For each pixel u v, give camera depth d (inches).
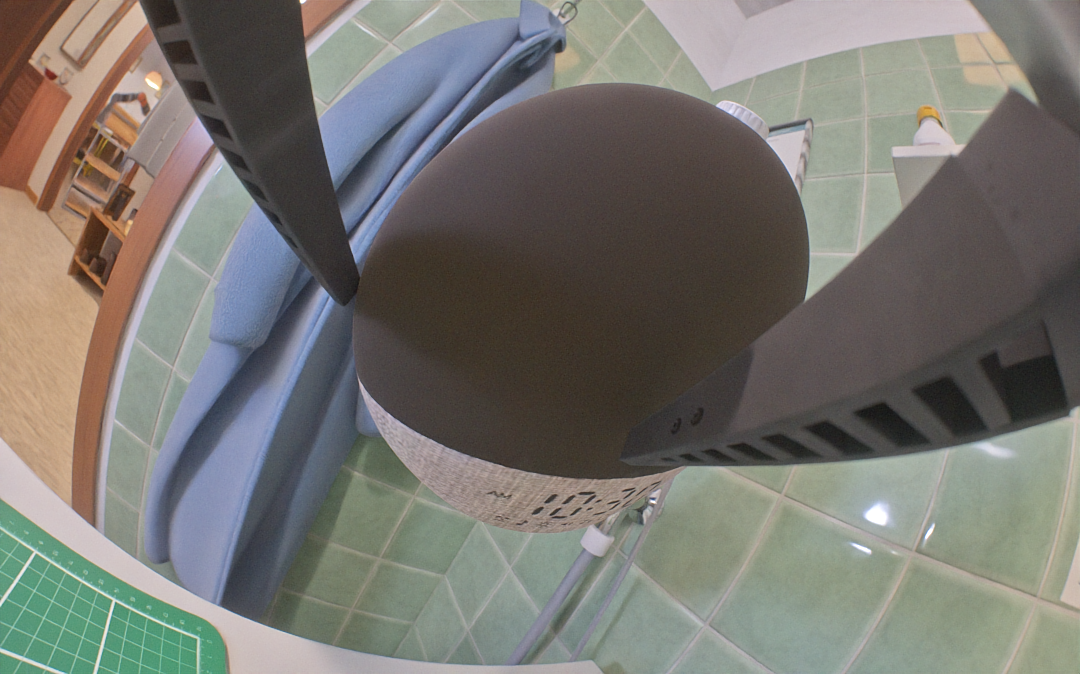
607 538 14.22
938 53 9.41
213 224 14.55
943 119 9.52
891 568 6.50
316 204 2.65
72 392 21.79
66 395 20.16
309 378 14.58
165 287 13.41
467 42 16.03
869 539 7.78
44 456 11.39
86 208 51.71
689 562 12.74
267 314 12.33
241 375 14.57
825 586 8.10
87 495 9.41
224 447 13.60
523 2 18.09
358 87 14.31
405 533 22.44
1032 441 3.38
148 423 13.18
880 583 6.53
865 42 16.32
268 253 11.83
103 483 10.82
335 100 16.84
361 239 14.21
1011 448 4.18
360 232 14.64
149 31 36.21
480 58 16.43
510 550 21.06
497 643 17.07
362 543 20.97
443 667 7.04
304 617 18.90
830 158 16.40
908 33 12.13
